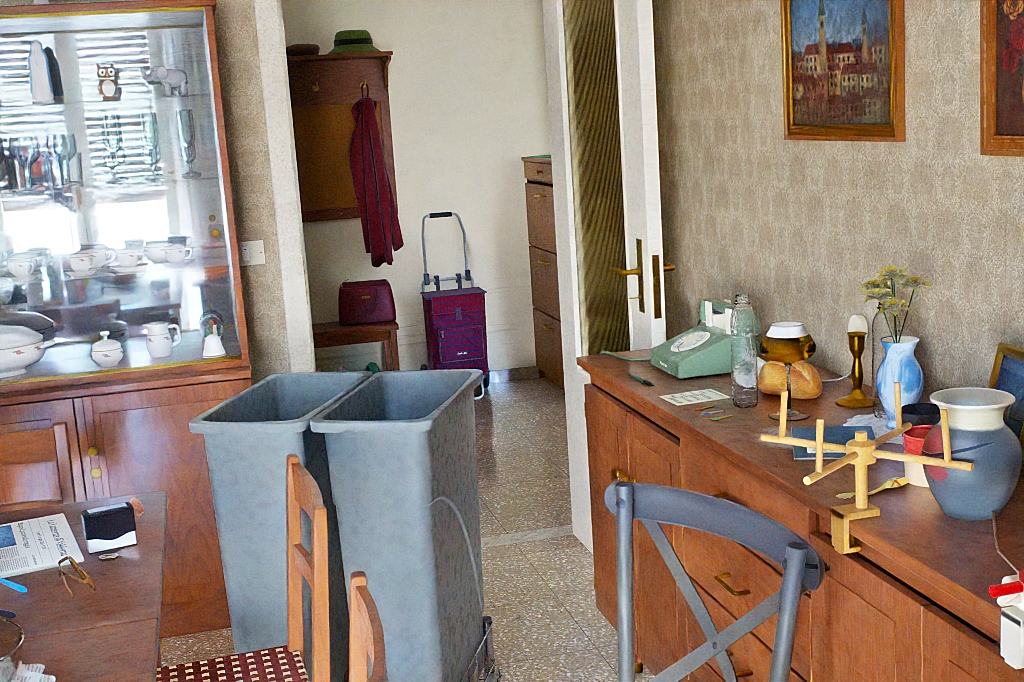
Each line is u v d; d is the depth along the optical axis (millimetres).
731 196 3314
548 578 3996
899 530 1810
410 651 2710
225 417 2844
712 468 2404
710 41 3338
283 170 3919
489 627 3118
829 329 2863
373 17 6406
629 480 2873
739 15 3147
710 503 1955
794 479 2078
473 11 6530
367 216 6310
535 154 6743
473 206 6704
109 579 2070
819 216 2852
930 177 2401
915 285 2220
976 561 1675
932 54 2350
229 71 3840
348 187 6505
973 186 2270
